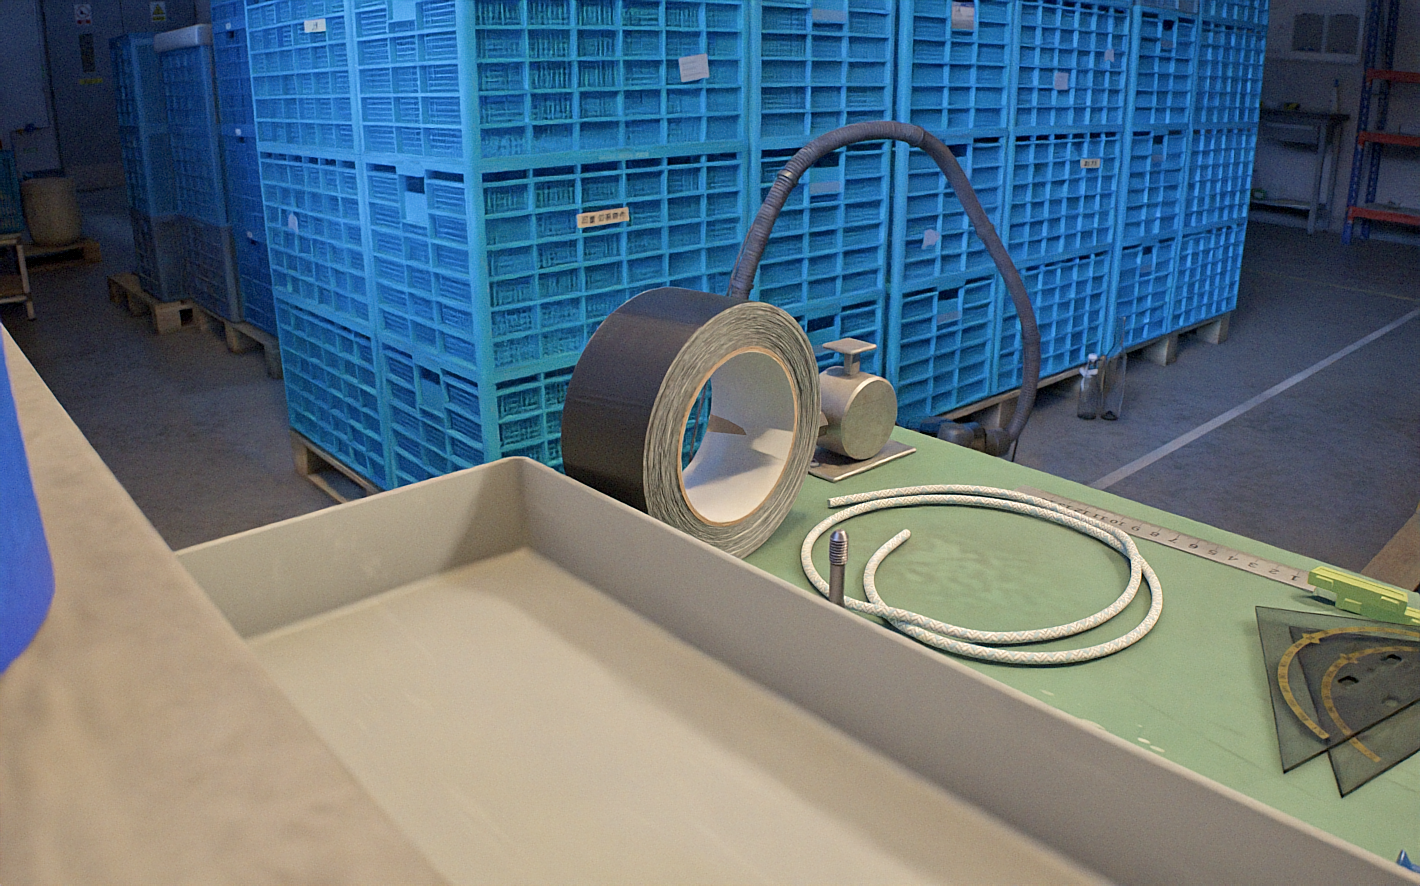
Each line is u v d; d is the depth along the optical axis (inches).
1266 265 224.94
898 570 18.51
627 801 12.45
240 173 140.83
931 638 15.94
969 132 100.64
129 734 4.81
